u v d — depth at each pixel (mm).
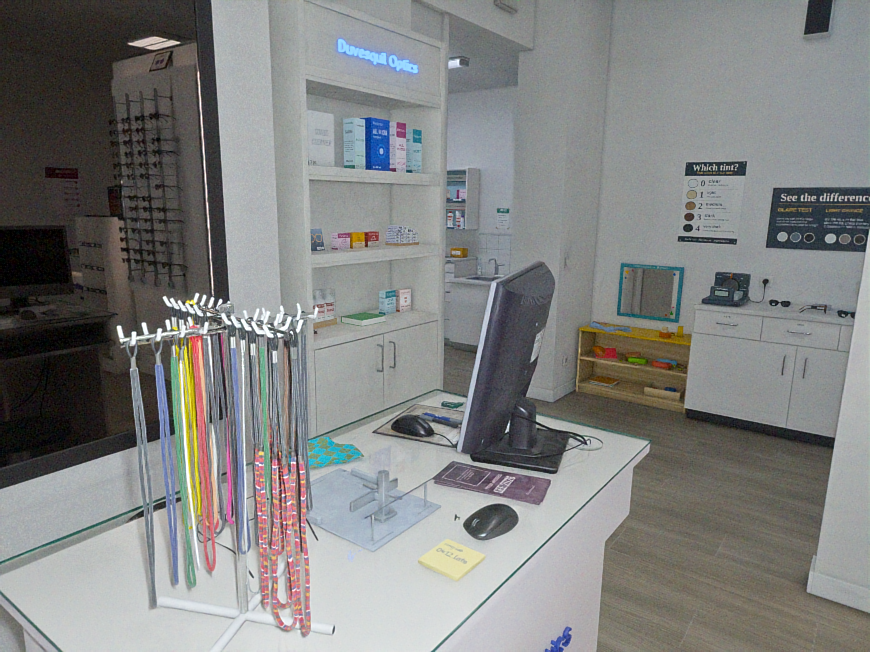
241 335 675
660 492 3327
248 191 2300
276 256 2446
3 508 1779
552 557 1108
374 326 2931
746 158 4352
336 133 2984
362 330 2837
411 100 2892
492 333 1094
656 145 4701
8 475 1763
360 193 3173
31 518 1843
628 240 4947
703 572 2610
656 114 4664
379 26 2658
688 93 4508
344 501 1111
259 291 2403
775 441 4073
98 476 1989
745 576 2587
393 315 3220
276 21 2374
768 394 4088
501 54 4847
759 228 4374
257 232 2357
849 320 3743
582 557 1240
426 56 2951
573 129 4470
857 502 2342
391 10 3206
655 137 4696
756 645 2184
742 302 4231
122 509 2070
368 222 3252
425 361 3267
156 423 2111
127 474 2067
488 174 6471
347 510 1079
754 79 4246
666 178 4696
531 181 4615
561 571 1155
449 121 6653
